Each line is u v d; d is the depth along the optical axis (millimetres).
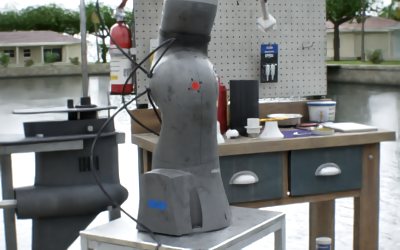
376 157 2406
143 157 2454
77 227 2175
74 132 2118
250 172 2211
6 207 2084
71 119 2131
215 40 2551
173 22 1652
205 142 1640
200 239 1570
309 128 2424
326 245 2422
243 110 2356
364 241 2423
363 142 2320
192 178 1640
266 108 2656
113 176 2190
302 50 2686
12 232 2255
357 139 2310
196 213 1647
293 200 2302
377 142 2342
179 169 1641
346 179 2350
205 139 1638
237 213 1818
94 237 1636
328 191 2328
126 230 1666
